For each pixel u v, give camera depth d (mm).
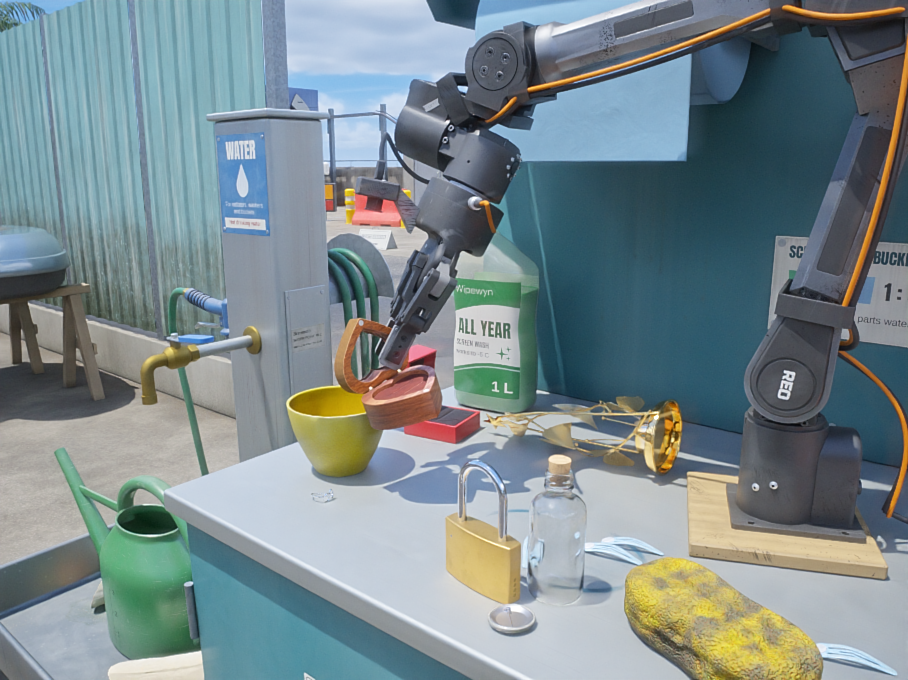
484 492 667
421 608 489
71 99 4203
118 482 2873
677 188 801
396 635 487
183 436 3380
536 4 685
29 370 4514
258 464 732
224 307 1410
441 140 650
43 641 1189
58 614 1265
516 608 483
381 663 523
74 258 4547
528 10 691
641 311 856
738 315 783
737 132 749
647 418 695
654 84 624
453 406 910
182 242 3678
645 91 630
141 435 3392
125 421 3583
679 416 717
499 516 487
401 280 686
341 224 16573
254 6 2996
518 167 656
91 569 1386
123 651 1151
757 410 546
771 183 737
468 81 616
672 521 608
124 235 4045
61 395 4002
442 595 504
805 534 551
